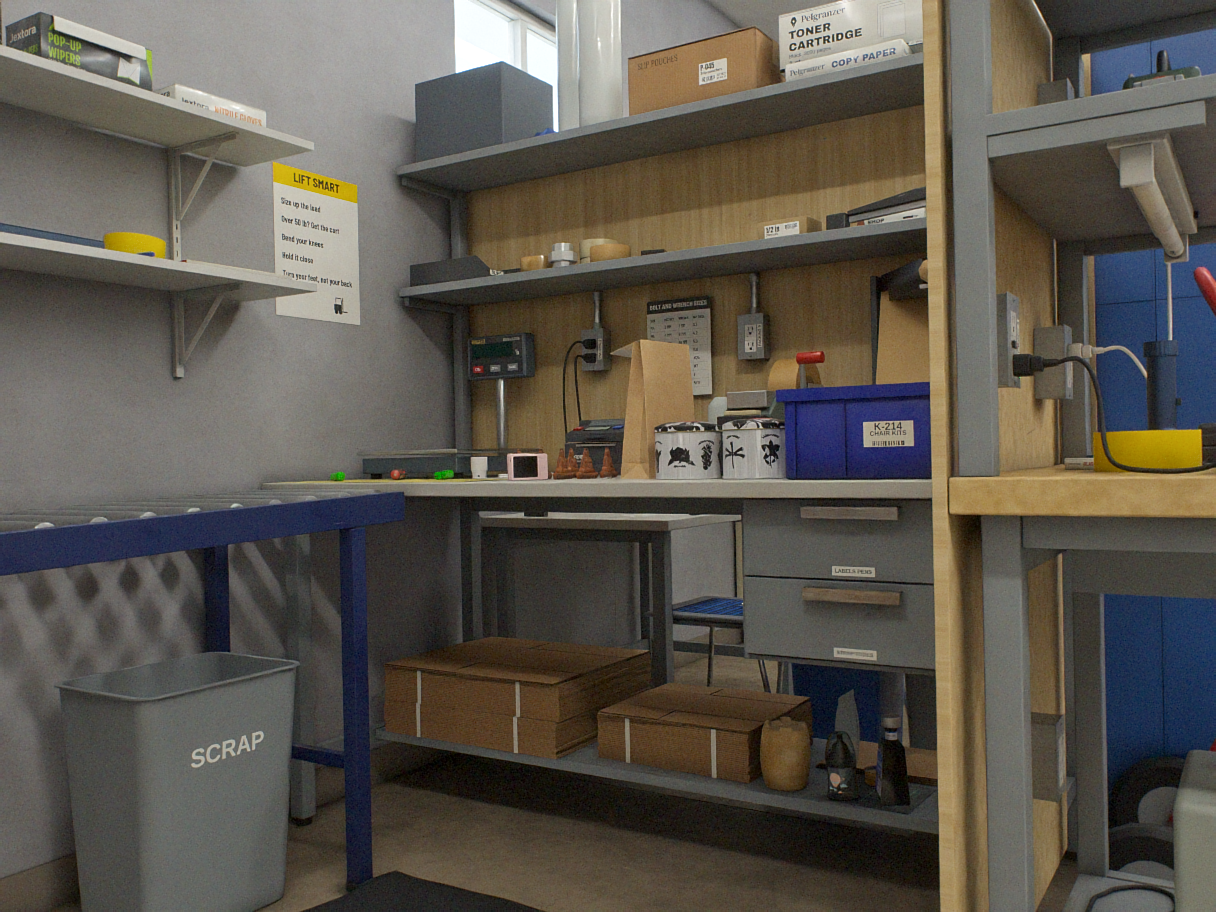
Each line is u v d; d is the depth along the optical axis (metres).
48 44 2.052
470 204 3.342
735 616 3.096
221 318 2.610
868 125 2.658
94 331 2.327
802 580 1.965
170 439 2.484
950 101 1.281
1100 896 1.724
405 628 3.148
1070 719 2.358
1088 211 1.624
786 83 2.463
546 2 3.824
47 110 2.203
